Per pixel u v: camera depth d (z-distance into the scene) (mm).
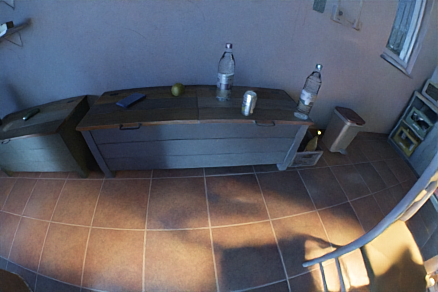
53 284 480
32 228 651
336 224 896
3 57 501
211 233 853
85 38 708
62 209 807
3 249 457
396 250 349
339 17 723
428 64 867
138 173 1090
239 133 905
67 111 800
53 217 752
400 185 1148
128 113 788
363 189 1106
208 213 937
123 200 933
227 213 944
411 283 238
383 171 1282
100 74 909
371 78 1114
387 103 1343
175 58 944
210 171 1155
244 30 858
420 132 1184
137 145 871
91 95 999
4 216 612
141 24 748
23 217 675
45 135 664
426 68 916
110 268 643
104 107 829
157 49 881
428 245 626
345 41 884
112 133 787
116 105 845
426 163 1073
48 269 526
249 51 962
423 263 272
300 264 731
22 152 726
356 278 625
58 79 832
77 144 899
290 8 747
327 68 1063
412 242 351
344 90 1216
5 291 215
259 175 1160
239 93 1021
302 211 969
